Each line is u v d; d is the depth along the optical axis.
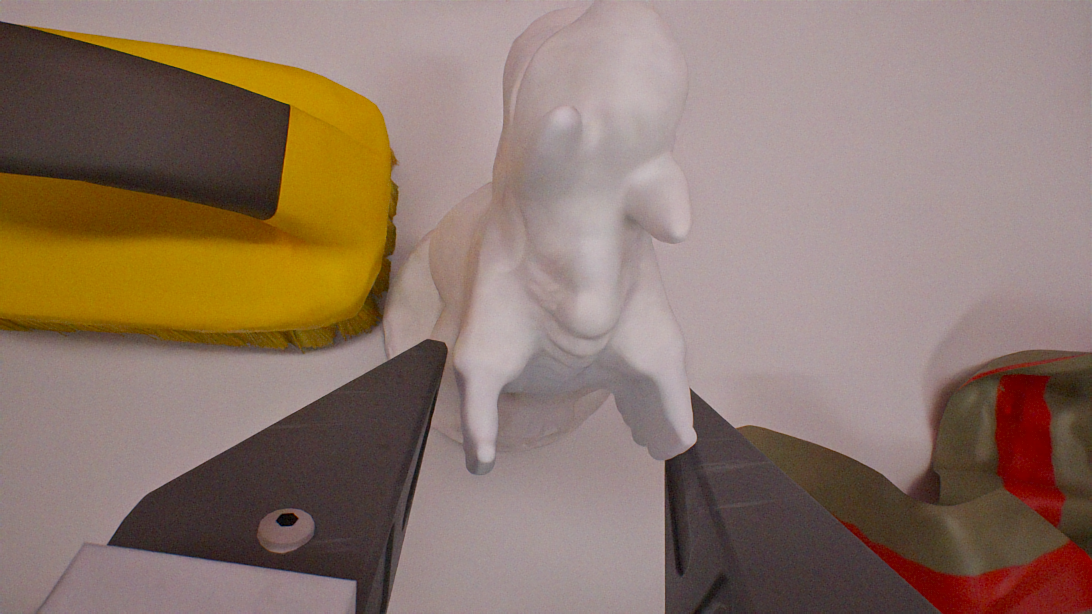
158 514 0.070
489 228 0.094
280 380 0.177
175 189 0.113
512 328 0.093
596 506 0.184
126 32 0.184
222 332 0.150
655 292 0.097
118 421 0.169
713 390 0.194
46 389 0.168
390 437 0.090
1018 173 0.220
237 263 0.141
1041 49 0.229
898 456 0.200
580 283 0.081
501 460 0.182
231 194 0.117
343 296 0.146
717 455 0.103
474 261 0.099
